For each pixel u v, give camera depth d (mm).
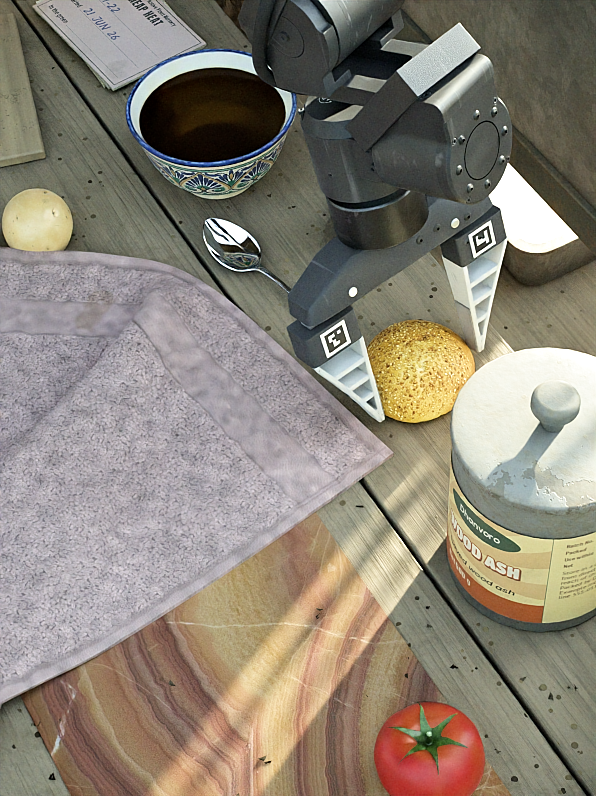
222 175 1114
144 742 907
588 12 1101
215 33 1281
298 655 937
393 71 875
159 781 893
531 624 932
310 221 1150
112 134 1217
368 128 866
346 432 1030
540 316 1523
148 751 904
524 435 863
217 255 1125
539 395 850
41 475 999
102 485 1003
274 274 1121
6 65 1254
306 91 867
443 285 1108
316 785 887
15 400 1058
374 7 850
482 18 1239
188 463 1020
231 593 964
